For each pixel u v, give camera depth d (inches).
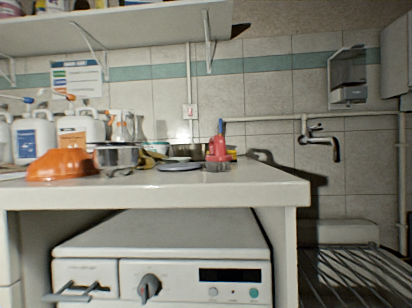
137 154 13.71
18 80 36.01
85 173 13.82
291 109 32.06
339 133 31.51
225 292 13.02
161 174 13.35
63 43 31.77
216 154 13.25
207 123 33.28
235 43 32.45
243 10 32.51
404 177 29.89
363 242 28.74
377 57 30.68
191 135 33.12
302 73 31.71
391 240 31.42
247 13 32.47
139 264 13.47
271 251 14.40
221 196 9.31
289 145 32.28
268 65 32.11
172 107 33.73
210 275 13.05
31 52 34.21
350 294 27.85
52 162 12.67
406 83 26.49
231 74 32.66
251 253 12.95
